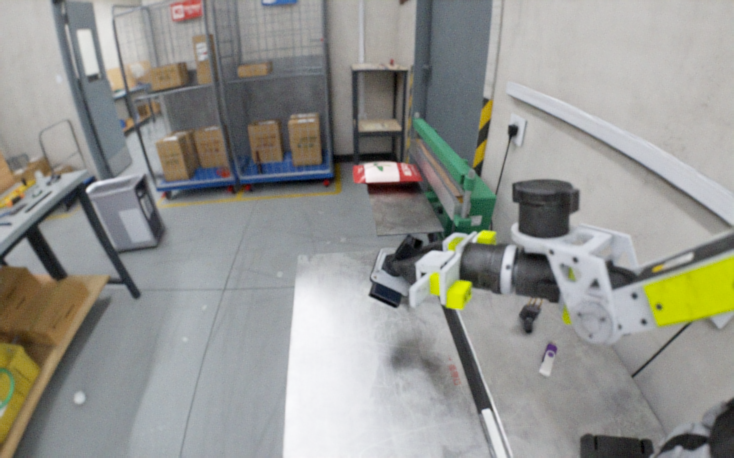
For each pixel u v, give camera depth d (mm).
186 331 1313
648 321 177
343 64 2453
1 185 917
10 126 2080
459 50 1395
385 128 2436
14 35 1598
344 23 2251
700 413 272
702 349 295
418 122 986
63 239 1897
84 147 2452
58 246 1815
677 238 361
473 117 1351
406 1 1940
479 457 315
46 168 2321
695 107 300
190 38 2121
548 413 353
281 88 2504
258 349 1266
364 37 2337
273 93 2519
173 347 1227
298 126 2339
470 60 1292
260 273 1683
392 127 2484
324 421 366
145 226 1753
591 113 543
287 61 2376
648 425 299
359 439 345
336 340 482
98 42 2357
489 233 400
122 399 962
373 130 2410
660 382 367
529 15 683
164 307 1426
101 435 808
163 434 879
